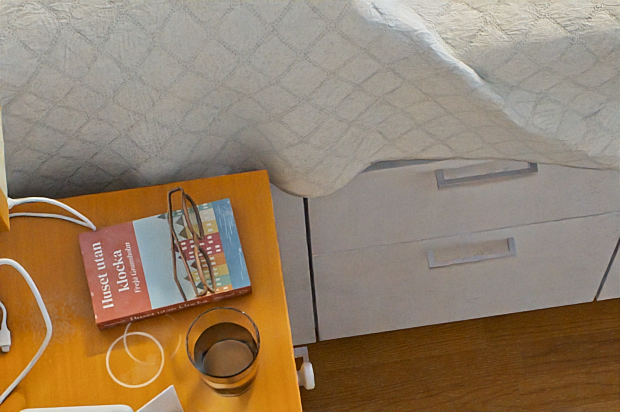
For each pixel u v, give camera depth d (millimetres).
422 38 1500
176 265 1544
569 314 2502
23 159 1604
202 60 1476
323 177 1663
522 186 1957
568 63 1577
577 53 1565
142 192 1598
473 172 1894
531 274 2270
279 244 2022
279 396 1516
